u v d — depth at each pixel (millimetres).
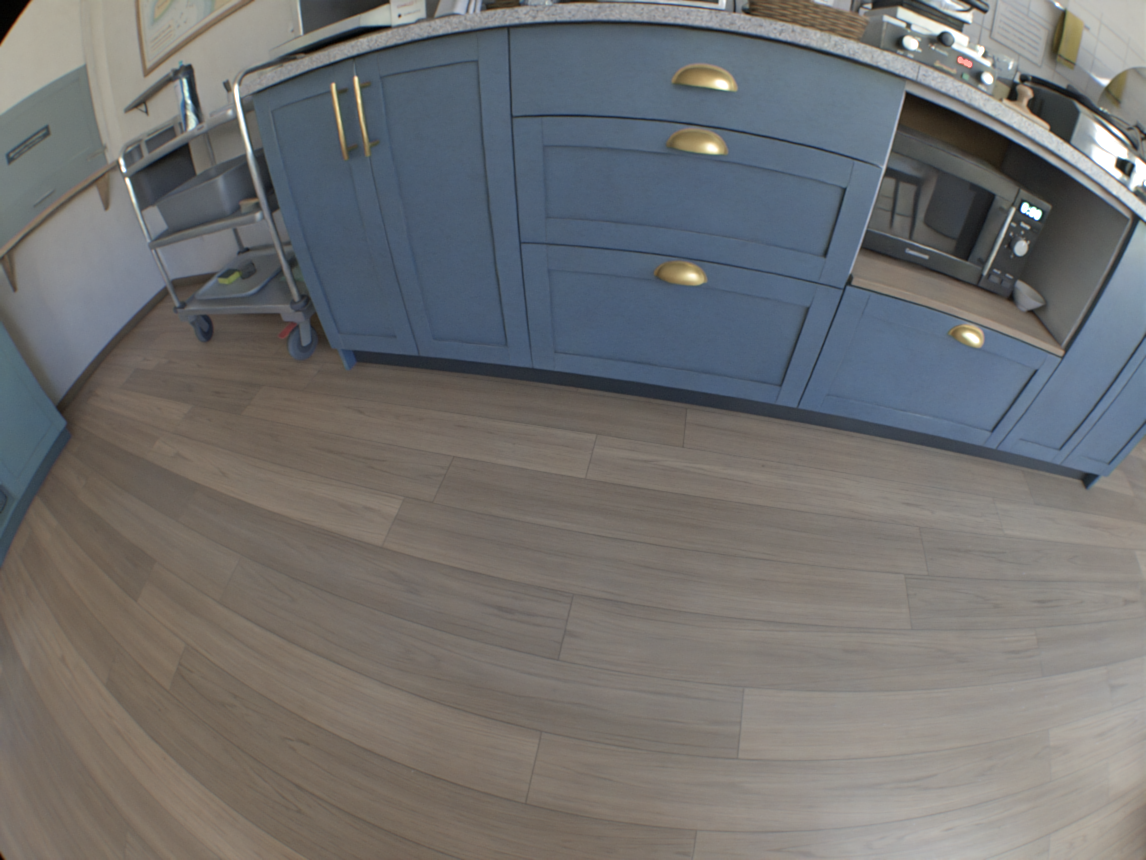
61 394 1032
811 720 684
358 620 759
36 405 711
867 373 935
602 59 542
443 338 1064
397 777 579
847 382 966
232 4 625
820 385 980
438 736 640
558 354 1044
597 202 755
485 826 546
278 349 1297
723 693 723
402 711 659
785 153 618
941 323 783
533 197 753
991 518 975
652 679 738
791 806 581
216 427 1052
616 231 789
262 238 1516
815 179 640
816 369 949
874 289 771
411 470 1001
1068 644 717
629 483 1011
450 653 742
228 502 891
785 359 955
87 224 939
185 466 947
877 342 868
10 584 476
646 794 604
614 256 831
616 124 630
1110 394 747
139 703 504
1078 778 482
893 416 1002
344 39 687
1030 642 739
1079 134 422
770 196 690
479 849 517
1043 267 777
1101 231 542
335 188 756
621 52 530
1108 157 416
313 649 704
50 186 576
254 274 1272
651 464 1048
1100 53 418
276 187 737
